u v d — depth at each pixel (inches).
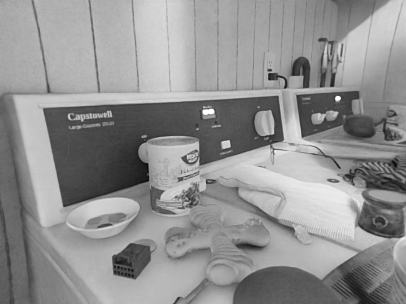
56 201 14.41
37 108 14.05
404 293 4.49
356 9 50.09
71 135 15.03
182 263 10.92
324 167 22.91
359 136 32.94
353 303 8.75
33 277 16.55
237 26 31.70
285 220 13.20
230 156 24.62
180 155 14.17
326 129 38.62
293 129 32.70
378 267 10.16
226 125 24.46
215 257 9.74
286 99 32.70
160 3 23.78
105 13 20.50
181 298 8.40
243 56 33.24
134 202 14.70
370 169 19.60
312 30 45.51
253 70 35.19
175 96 20.53
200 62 28.17
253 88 35.77
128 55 22.26
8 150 17.39
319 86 50.98
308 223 12.88
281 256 11.30
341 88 44.18
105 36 20.72
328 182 19.34
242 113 26.27
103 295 9.45
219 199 16.71
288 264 10.80
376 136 34.17
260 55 35.81
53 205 14.30
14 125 14.29
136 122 17.90
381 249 11.05
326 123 38.75
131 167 17.45
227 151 24.34
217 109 23.71
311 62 47.05
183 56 26.42
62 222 14.52
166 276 10.20
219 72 30.51
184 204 14.83
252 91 27.97
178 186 14.50
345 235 11.98
